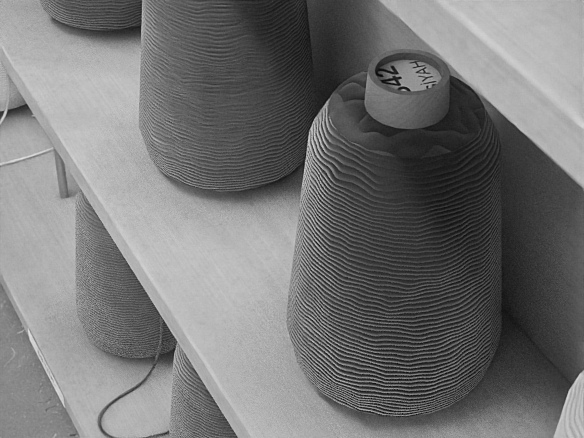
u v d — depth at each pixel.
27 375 2.286
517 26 0.410
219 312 0.815
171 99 0.854
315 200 0.687
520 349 0.792
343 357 0.716
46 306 1.321
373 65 0.671
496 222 0.698
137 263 0.855
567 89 0.385
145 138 0.895
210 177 0.876
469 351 0.720
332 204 0.674
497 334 0.745
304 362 0.744
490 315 0.724
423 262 0.674
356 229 0.670
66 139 0.948
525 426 0.746
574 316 0.749
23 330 2.369
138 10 1.028
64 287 1.342
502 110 0.408
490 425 0.747
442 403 0.735
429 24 0.433
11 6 1.085
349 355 0.713
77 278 1.240
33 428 2.196
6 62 1.038
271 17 0.823
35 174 1.482
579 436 0.533
